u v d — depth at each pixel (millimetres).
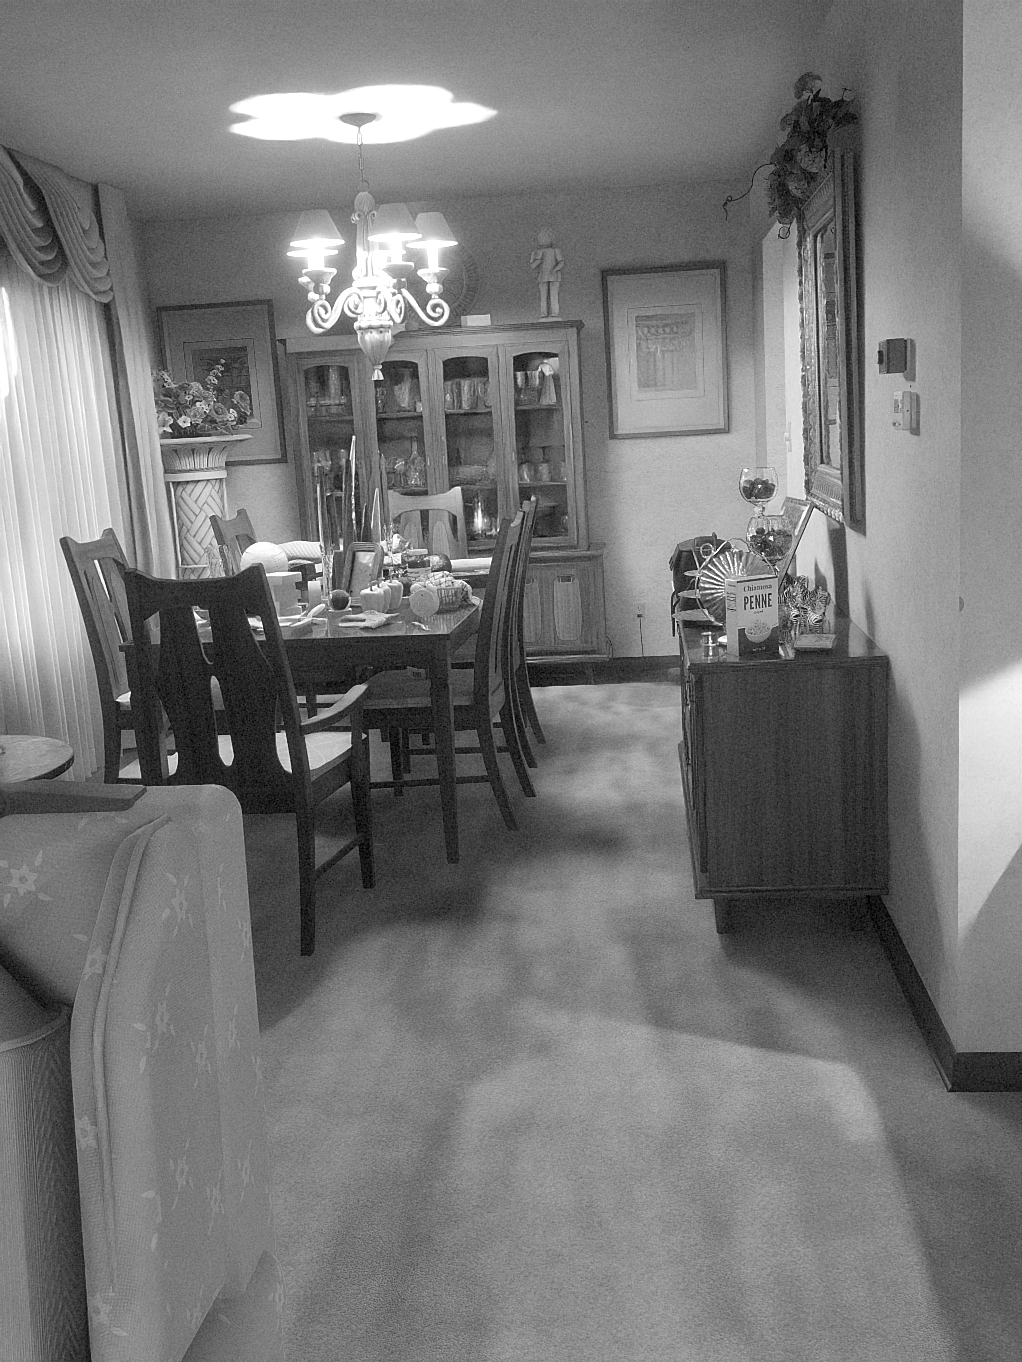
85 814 1241
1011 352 2418
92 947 1112
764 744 3349
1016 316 2406
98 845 1220
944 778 2704
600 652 6718
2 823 1241
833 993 3151
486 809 4781
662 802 4742
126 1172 1068
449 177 6135
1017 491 2464
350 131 5045
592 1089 2771
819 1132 2560
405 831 4580
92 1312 1083
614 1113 2672
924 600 2831
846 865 3391
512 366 6494
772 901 3749
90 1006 1073
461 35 3858
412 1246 2281
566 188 6627
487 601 4392
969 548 2492
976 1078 2680
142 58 3905
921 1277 2125
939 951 2818
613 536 7011
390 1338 2055
